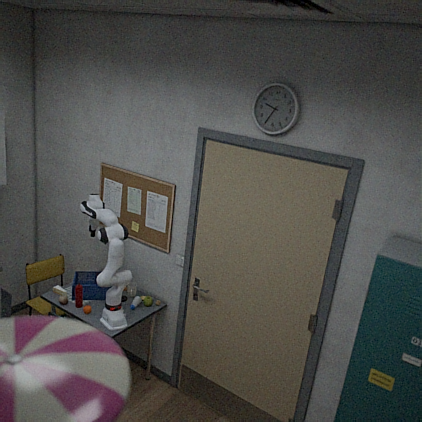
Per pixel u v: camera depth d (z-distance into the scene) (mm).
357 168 2382
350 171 2419
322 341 2730
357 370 2221
